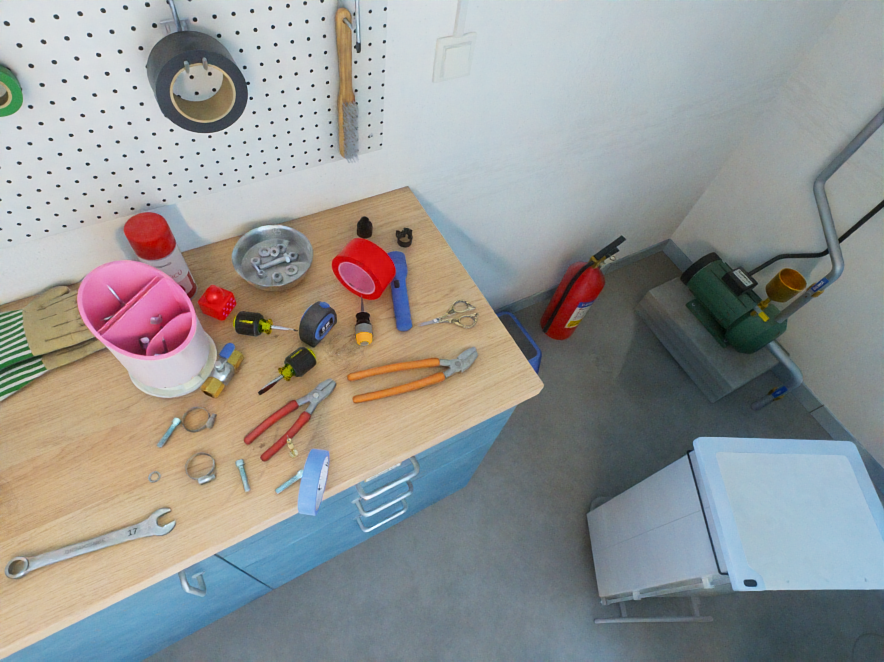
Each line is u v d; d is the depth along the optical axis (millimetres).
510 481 1744
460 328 1005
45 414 825
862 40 1477
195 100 771
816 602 1667
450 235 1438
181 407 858
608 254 1713
